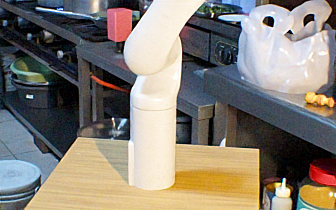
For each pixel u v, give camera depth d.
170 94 1.211
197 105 1.933
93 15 3.185
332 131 1.448
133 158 1.256
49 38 3.352
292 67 1.637
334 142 1.448
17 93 4.453
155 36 1.136
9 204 2.488
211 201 1.211
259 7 1.758
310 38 1.637
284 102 1.596
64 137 3.638
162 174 1.249
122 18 2.503
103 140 1.514
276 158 2.115
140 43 1.151
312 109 1.533
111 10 2.513
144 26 1.142
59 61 3.394
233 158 1.416
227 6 2.444
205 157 1.420
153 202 1.205
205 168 1.362
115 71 2.406
